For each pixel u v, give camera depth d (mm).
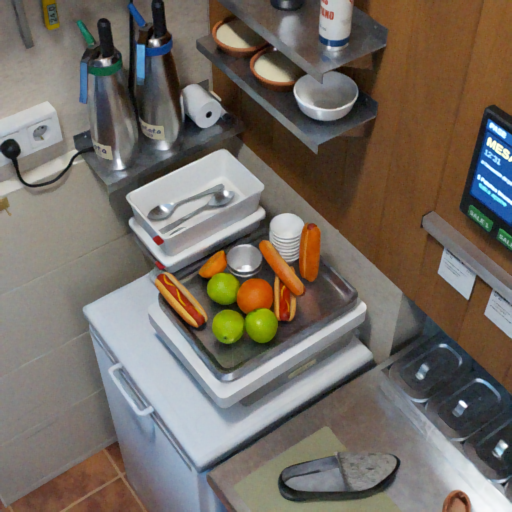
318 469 1654
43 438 2461
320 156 1740
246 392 1690
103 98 1687
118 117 1724
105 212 2013
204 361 1685
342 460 1613
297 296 1749
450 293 1571
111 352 1911
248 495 1638
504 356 1518
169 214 1858
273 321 1676
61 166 1846
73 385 2383
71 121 1827
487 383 1724
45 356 2224
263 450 1703
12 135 1704
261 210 1888
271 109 1534
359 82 1508
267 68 1564
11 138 1707
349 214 1748
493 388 1715
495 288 1416
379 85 1463
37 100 1738
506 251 1380
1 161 1732
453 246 1455
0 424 2294
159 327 1770
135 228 1851
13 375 2194
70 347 2264
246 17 1460
